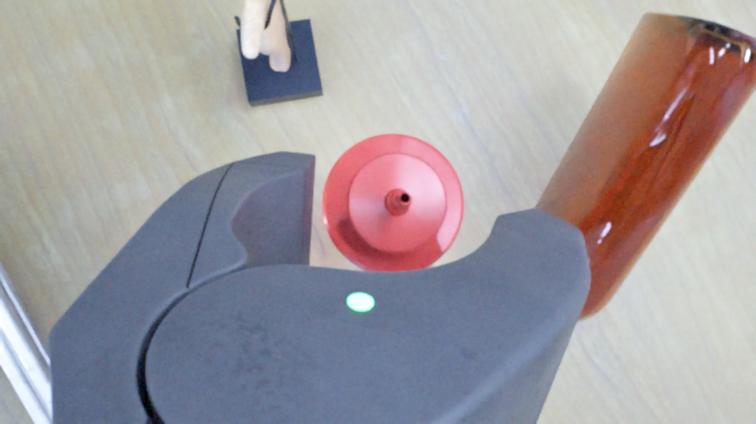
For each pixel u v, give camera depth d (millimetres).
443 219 185
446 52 363
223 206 113
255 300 87
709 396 365
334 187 192
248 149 346
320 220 348
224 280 90
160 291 86
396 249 182
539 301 96
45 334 327
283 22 283
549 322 91
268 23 233
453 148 359
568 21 373
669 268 368
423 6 363
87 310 80
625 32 376
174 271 91
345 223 191
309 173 159
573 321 99
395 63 359
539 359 89
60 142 335
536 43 369
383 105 356
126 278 87
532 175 363
